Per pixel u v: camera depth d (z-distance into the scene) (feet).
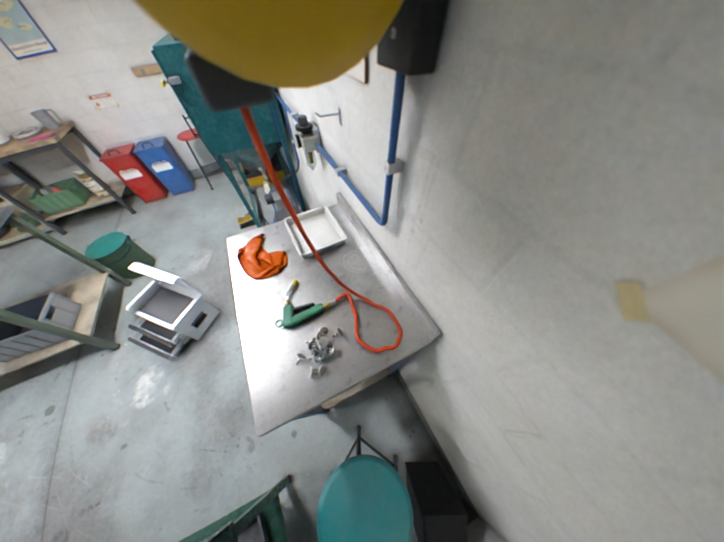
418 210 1.497
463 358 1.707
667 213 0.498
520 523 1.855
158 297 4.939
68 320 4.238
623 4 0.427
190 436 3.814
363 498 2.003
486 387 1.557
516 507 1.814
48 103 5.593
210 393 4.247
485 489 2.341
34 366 4.449
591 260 0.688
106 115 6.408
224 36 0.543
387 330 2.086
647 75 0.442
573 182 0.653
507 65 0.686
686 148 0.434
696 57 0.374
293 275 2.474
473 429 2.038
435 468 3.334
